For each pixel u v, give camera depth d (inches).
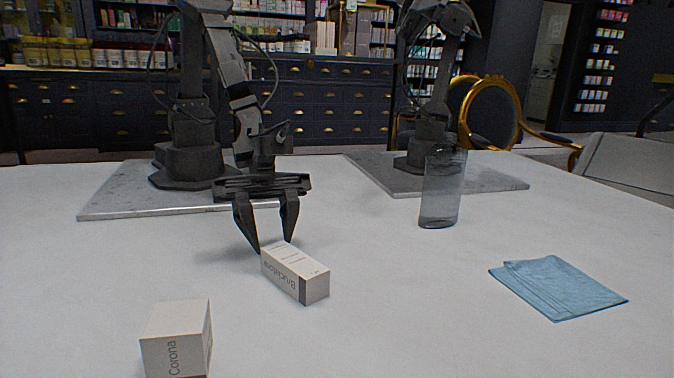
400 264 23.82
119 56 66.87
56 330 16.77
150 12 160.95
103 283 20.35
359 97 181.44
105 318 17.71
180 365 14.11
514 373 15.70
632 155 48.29
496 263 24.48
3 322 17.04
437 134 41.86
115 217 28.03
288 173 22.86
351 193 35.94
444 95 41.75
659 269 24.62
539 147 207.03
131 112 153.40
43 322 17.20
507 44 191.51
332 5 78.36
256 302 19.48
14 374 14.36
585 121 261.70
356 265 23.45
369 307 19.53
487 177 41.27
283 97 170.13
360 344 16.95
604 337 18.05
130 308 18.50
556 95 253.66
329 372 15.34
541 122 298.98
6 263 21.67
